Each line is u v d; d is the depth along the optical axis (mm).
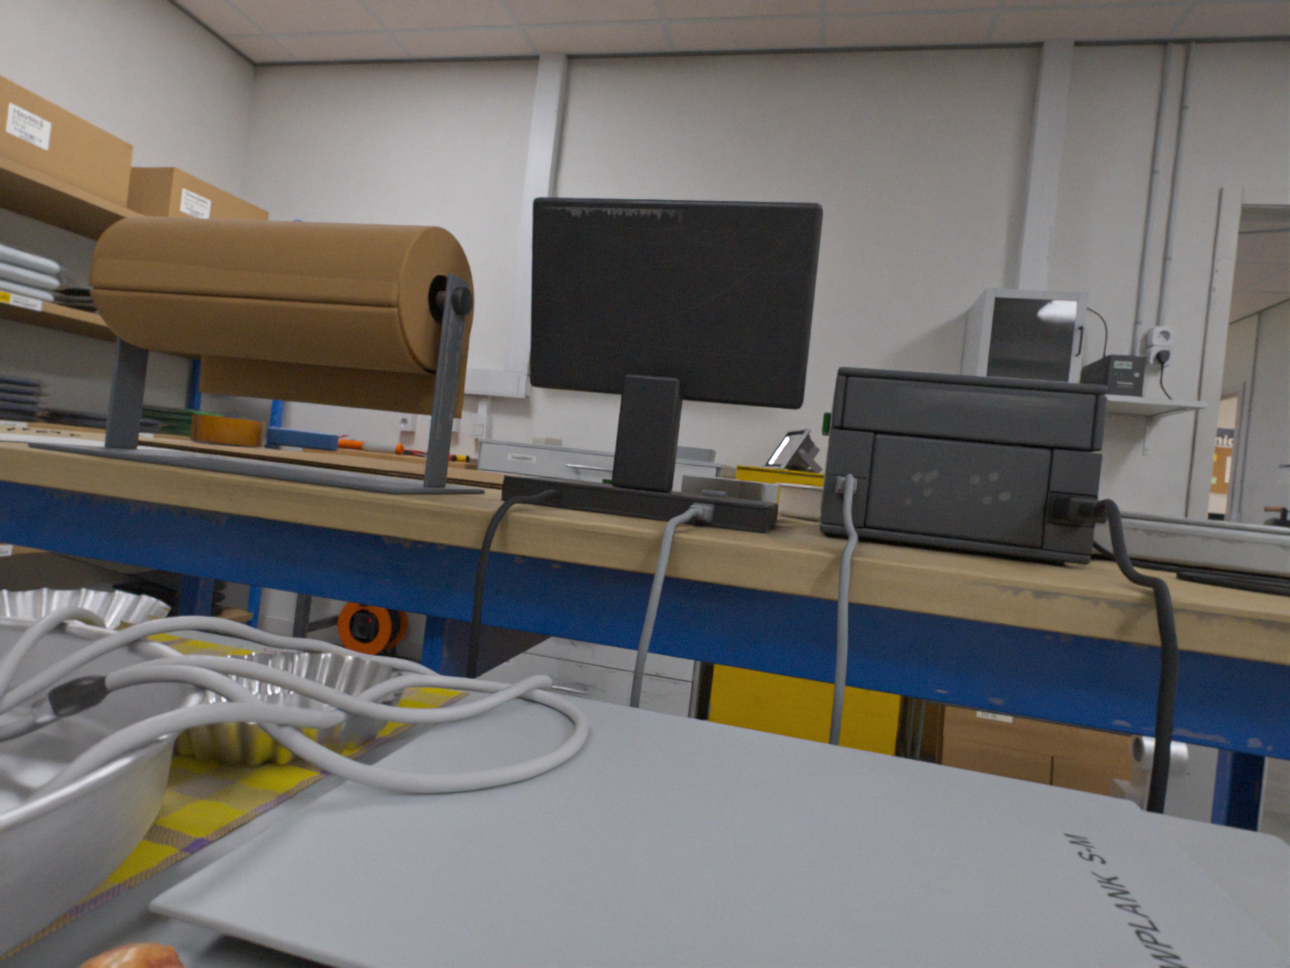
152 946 155
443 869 206
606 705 365
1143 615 392
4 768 256
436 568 530
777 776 299
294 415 3343
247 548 567
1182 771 1770
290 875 195
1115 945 205
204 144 3240
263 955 185
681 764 301
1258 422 5347
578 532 466
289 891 188
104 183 2388
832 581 430
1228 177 2524
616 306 626
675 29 2807
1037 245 2599
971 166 2716
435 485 598
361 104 3320
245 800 259
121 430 671
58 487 563
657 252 607
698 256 600
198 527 578
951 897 221
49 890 176
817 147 2847
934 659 451
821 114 2848
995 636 443
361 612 3007
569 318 639
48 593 393
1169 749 365
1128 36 2560
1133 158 2593
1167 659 368
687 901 204
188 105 3142
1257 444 5329
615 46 2964
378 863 205
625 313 625
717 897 207
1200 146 2546
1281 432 5064
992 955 194
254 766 285
